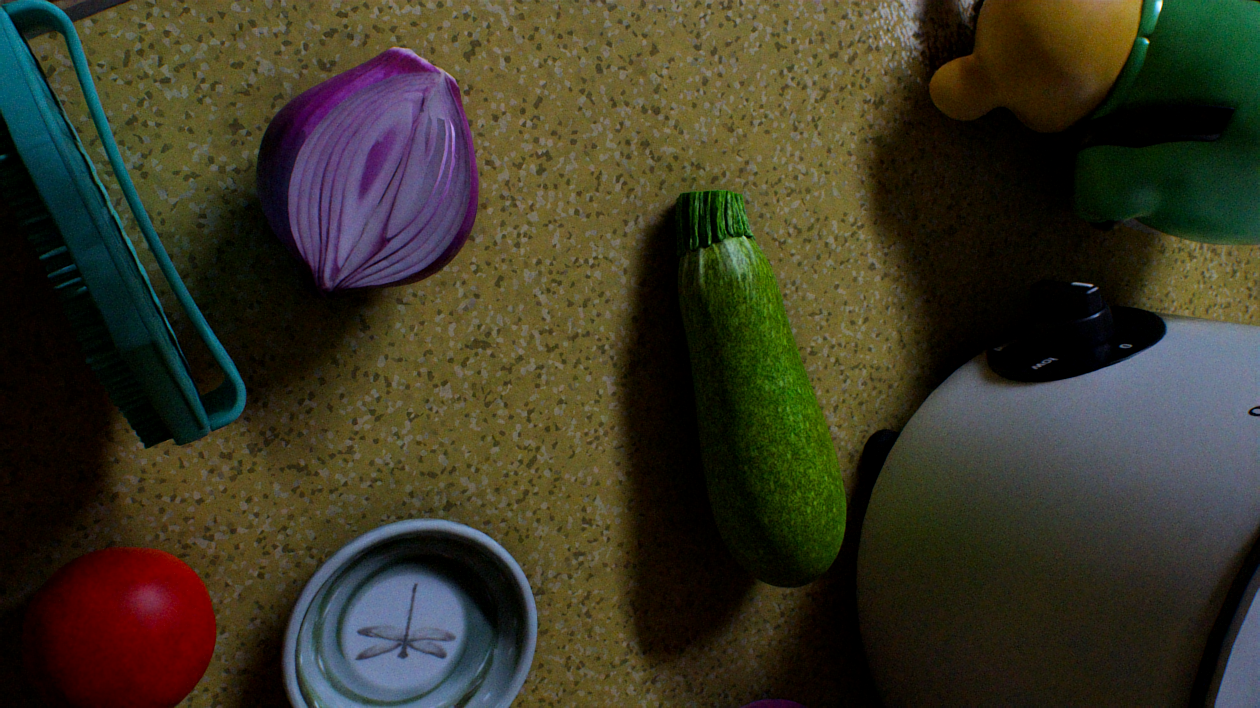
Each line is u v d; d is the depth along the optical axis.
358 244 0.353
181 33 0.359
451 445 0.420
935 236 0.493
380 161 0.347
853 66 0.461
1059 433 0.415
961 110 0.450
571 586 0.451
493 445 0.427
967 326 0.510
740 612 0.487
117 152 0.290
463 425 0.421
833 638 0.510
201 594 0.358
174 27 0.358
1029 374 0.448
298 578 0.406
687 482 0.465
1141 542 0.361
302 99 0.334
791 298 0.469
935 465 0.454
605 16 0.415
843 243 0.475
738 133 0.445
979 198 0.499
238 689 0.404
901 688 0.472
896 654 0.466
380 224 0.352
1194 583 0.340
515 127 0.408
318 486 0.403
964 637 0.421
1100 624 0.364
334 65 0.379
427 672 0.423
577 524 0.447
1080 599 0.373
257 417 0.390
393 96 0.341
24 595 0.370
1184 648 0.336
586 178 0.423
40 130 0.245
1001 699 0.407
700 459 0.465
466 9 0.394
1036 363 0.454
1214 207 0.439
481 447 0.425
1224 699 0.324
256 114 0.372
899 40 0.468
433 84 0.351
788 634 0.500
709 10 0.431
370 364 0.402
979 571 0.416
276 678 0.409
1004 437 0.433
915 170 0.483
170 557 0.360
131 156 0.359
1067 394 0.429
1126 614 0.356
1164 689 0.340
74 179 0.248
